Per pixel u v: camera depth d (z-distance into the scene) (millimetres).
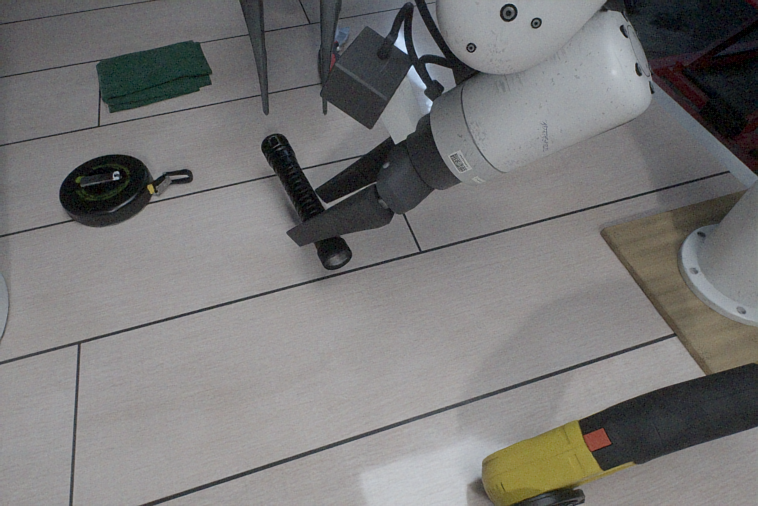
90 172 593
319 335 493
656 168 628
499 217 583
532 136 321
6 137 680
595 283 526
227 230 576
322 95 358
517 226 574
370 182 491
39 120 701
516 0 228
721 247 477
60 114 708
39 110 715
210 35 830
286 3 891
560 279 530
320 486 410
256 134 677
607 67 279
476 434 434
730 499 401
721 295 490
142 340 492
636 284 525
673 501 400
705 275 502
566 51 291
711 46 1827
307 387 461
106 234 575
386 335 492
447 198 602
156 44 815
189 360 479
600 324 497
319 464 421
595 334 490
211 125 690
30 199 609
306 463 421
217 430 439
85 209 564
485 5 235
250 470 418
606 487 407
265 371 471
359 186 498
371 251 555
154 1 901
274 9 879
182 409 450
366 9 875
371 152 471
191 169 638
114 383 466
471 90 338
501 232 569
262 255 554
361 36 366
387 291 523
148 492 409
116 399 457
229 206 598
